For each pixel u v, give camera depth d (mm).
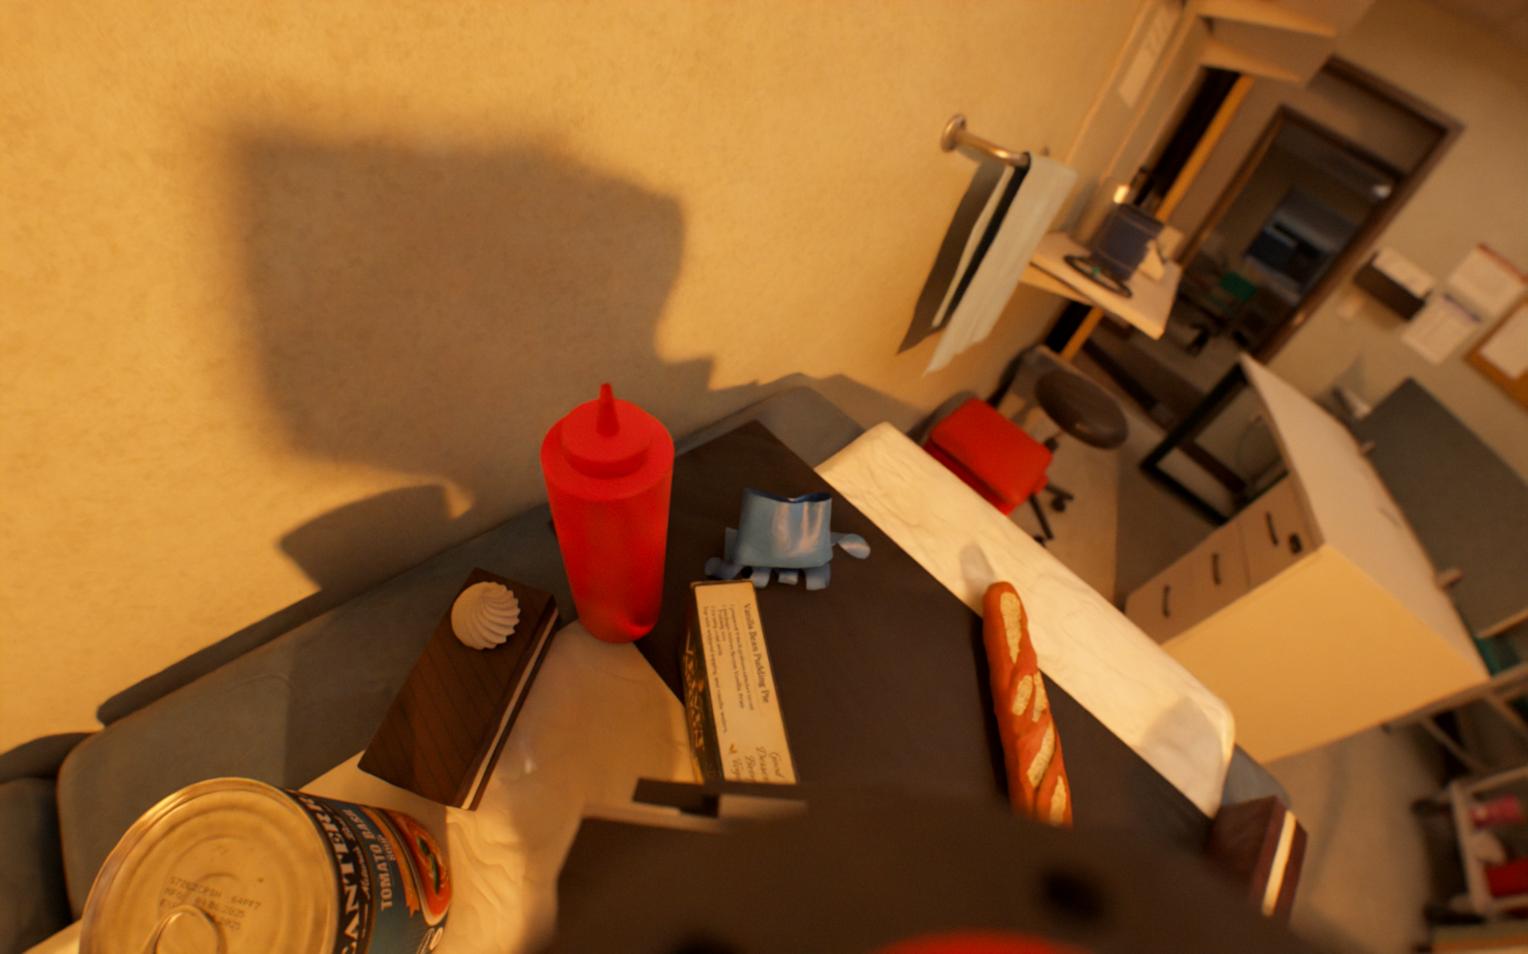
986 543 412
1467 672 618
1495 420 1288
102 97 75
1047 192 572
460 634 210
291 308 163
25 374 89
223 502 178
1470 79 968
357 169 153
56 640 126
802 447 449
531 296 260
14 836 90
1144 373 3176
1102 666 348
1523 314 1102
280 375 174
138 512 144
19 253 75
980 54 399
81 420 111
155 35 77
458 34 147
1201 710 329
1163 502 2022
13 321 80
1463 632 688
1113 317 3565
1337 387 1735
